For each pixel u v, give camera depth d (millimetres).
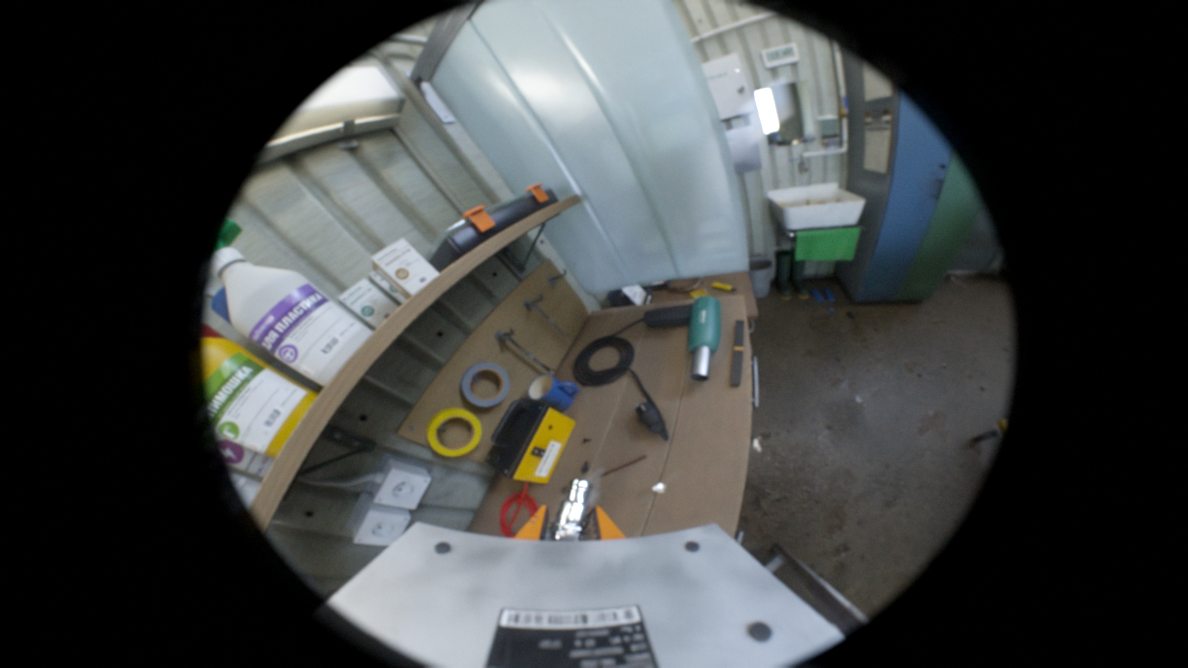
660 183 1273
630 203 1198
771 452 817
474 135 372
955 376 430
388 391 289
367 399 251
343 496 178
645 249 1132
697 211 1361
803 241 898
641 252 1135
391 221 269
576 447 420
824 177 785
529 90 468
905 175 354
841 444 656
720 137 803
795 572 284
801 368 1015
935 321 622
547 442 385
